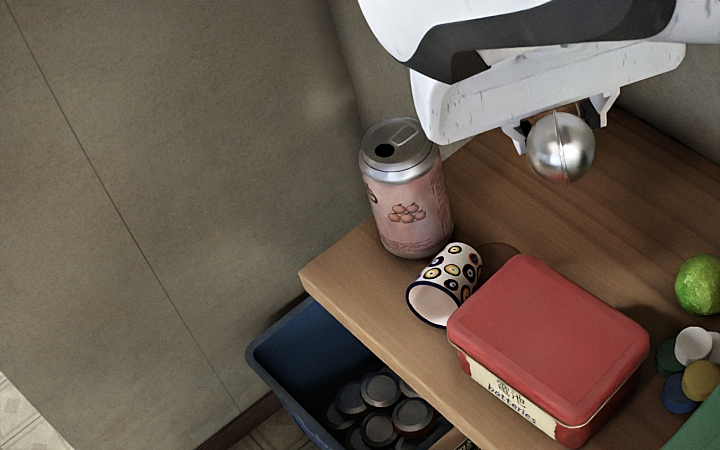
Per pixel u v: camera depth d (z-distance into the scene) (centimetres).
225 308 142.6
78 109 106.1
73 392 129.3
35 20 95.7
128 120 112.1
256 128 127.6
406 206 71.3
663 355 64.4
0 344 115.3
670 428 61.6
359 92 134.8
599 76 59.1
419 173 69.2
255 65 121.5
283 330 146.8
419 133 70.6
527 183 80.9
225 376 151.4
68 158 108.7
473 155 84.6
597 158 81.2
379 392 152.2
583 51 57.4
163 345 137.4
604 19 23.2
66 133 106.6
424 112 58.2
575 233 75.9
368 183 71.2
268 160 132.4
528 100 59.2
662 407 62.9
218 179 127.8
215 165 126.0
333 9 124.1
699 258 65.7
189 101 117.2
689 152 79.3
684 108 77.3
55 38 98.8
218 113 121.6
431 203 72.0
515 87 58.1
